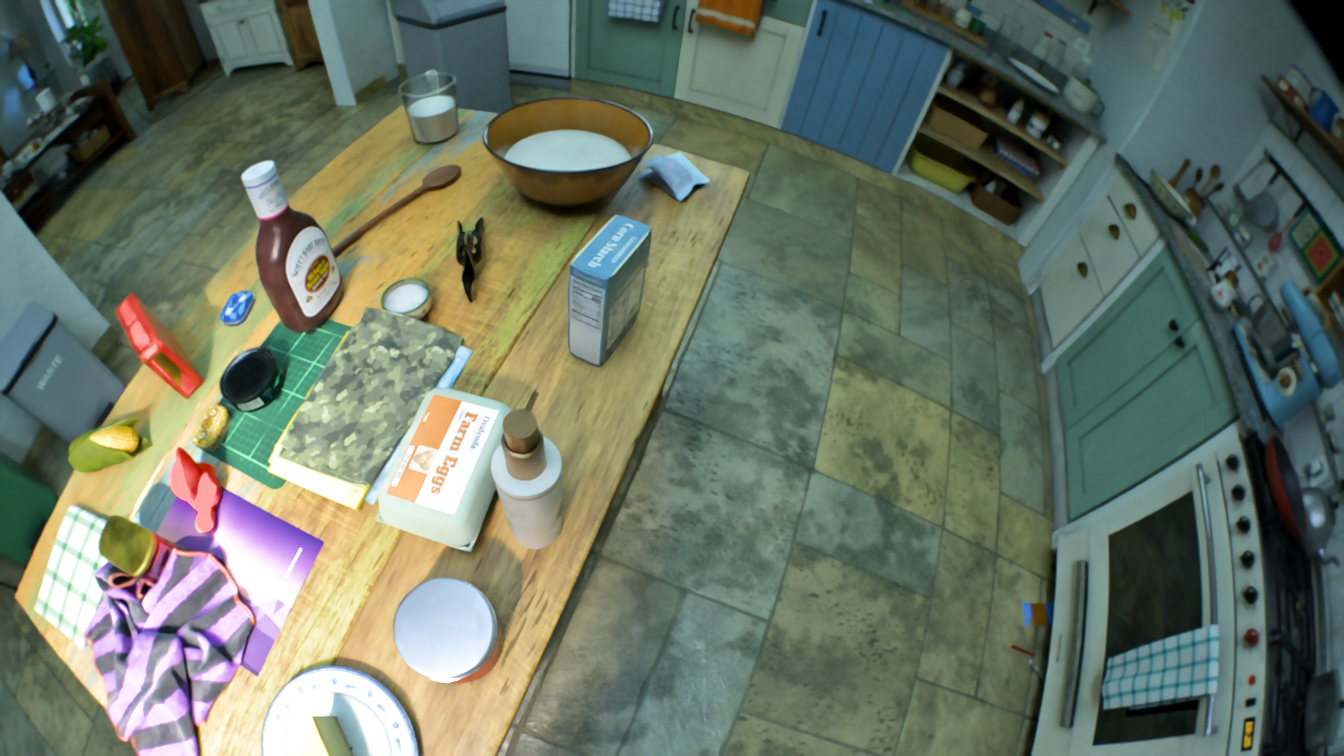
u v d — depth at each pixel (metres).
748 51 1.723
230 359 0.637
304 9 2.111
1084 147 1.221
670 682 1.215
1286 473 0.443
